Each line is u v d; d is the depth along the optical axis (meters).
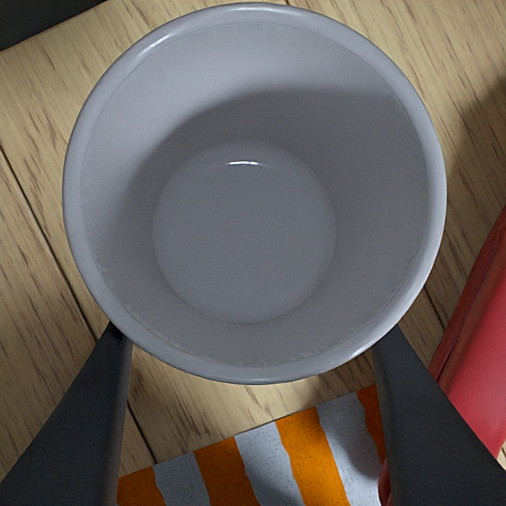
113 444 0.272
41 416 0.479
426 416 0.273
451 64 0.482
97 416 0.276
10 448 0.478
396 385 0.282
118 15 0.476
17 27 0.574
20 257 0.477
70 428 0.273
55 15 0.585
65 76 0.476
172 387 0.480
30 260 0.477
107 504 0.258
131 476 0.480
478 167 0.483
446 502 0.250
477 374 0.441
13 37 0.588
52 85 0.476
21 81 0.475
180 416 0.481
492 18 0.482
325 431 0.483
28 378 0.478
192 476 0.481
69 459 0.265
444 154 0.483
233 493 0.482
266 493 0.482
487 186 0.484
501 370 0.441
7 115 0.475
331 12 0.480
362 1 0.480
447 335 0.471
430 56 0.482
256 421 0.482
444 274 0.484
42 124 0.476
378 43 0.481
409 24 0.481
